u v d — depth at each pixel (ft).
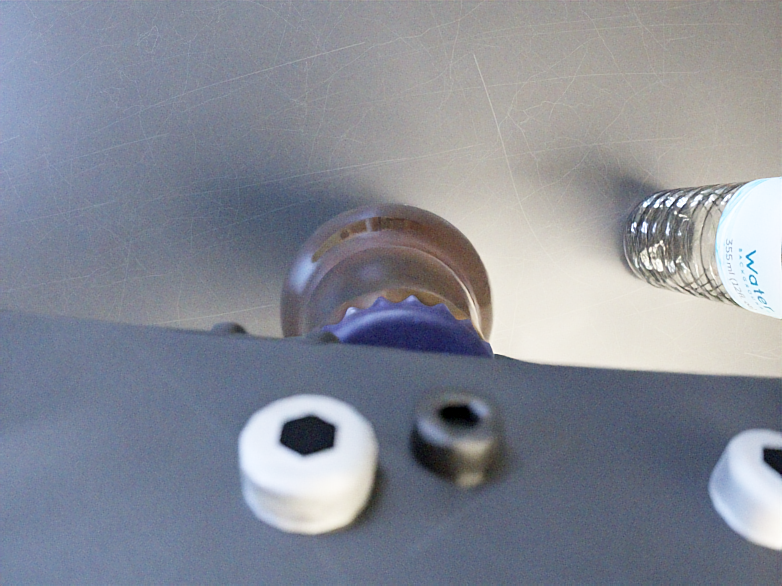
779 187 0.496
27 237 0.869
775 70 0.826
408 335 0.241
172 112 0.840
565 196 0.864
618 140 0.850
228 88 0.835
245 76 0.833
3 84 0.826
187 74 0.831
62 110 0.836
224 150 0.851
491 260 0.880
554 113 0.843
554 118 0.845
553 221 0.870
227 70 0.831
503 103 0.841
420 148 0.852
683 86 0.834
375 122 0.846
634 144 0.851
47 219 0.865
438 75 0.834
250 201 0.864
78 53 0.821
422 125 0.847
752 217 0.517
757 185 0.544
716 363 0.910
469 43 0.826
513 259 0.880
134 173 0.855
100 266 0.878
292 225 0.870
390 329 0.241
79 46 0.819
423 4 0.816
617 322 0.897
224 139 0.848
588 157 0.854
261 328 0.895
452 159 0.855
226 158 0.853
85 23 0.813
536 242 0.876
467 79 0.835
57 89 0.830
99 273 0.880
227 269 0.880
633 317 0.896
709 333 0.901
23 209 0.861
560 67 0.832
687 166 0.856
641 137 0.849
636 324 0.897
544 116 0.844
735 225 0.546
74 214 0.864
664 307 0.893
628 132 0.847
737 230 0.540
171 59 0.827
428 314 0.242
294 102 0.840
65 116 0.838
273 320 0.893
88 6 0.808
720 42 0.820
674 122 0.844
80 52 0.821
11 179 0.853
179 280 0.882
